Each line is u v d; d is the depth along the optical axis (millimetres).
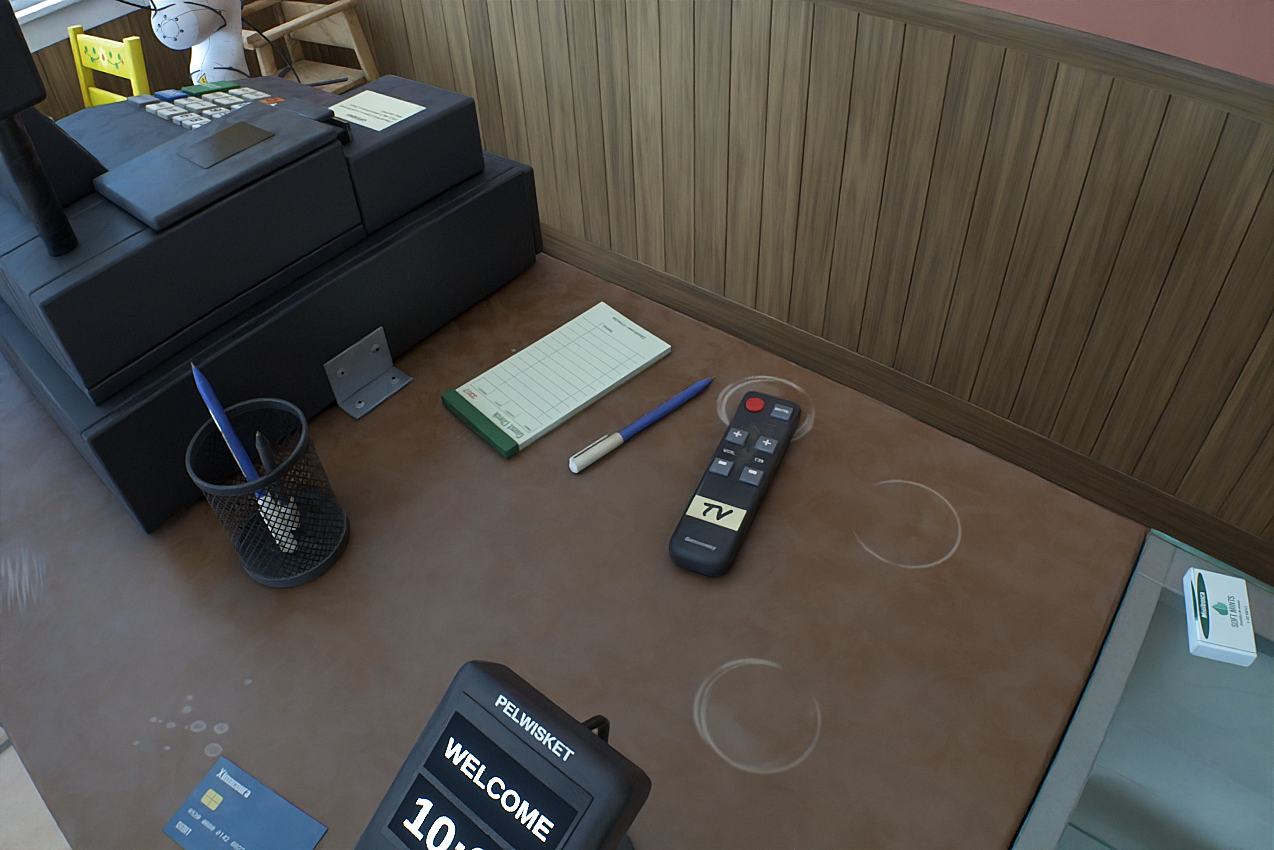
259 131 593
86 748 453
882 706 459
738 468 576
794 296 1973
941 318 1732
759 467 575
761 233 1929
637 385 669
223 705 475
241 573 549
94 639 510
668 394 659
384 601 529
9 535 579
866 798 421
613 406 652
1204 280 1309
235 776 441
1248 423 1384
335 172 604
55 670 492
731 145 1838
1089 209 1385
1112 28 1191
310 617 521
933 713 453
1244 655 446
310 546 560
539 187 2360
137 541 572
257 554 556
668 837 413
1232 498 1483
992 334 1669
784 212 1850
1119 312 1452
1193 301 1342
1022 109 1367
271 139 581
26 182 468
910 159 1571
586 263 2413
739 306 2109
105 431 508
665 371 679
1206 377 1398
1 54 377
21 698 477
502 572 542
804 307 1972
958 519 554
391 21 2359
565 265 799
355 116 667
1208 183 1219
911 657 481
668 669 485
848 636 494
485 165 736
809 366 2066
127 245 508
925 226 1634
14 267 502
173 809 426
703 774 437
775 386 660
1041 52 1286
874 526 554
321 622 518
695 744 450
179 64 2332
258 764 447
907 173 1593
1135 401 1525
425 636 509
